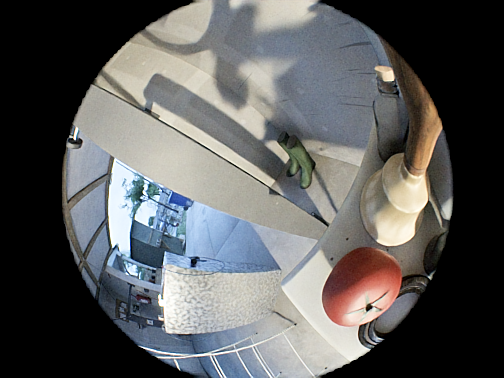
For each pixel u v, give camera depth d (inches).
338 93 12.67
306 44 6.86
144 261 91.40
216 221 79.42
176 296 11.69
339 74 8.98
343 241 3.64
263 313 22.04
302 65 11.45
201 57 16.07
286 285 4.38
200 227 100.51
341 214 4.23
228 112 33.66
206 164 8.84
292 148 31.97
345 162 30.86
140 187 223.78
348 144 23.10
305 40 6.19
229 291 19.08
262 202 12.91
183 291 13.07
